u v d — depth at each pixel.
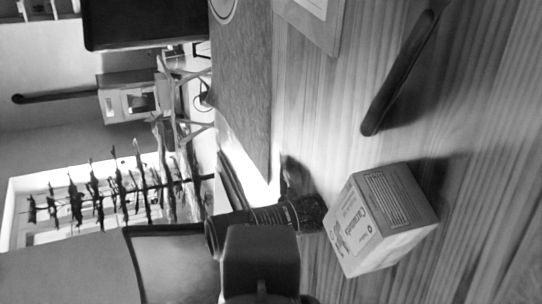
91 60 5.884
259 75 0.597
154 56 6.014
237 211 0.458
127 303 3.701
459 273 0.297
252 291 0.183
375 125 0.342
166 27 0.823
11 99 5.771
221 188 0.880
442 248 0.309
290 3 0.457
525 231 0.241
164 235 1.096
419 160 0.316
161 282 1.184
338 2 0.368
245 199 0.788
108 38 0.818
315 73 0.444
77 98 6.073
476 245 0.278
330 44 0.393
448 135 0.284
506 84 0.236
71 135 5.939
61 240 4.294
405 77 0.300
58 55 5.705
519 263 0.249
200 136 5.257
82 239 4.313
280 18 0.501
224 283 0.182
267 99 0.584
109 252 4.178
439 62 0.280
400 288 0.368
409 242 0.323
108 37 0.817
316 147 0.473
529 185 0.234
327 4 0.386
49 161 5.413
